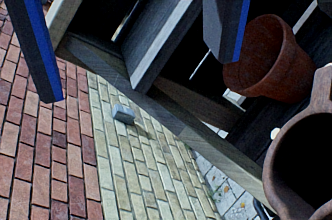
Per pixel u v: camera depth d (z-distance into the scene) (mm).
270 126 618
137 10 583
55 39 522
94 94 2319
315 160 386
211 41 162
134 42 555
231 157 510
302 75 545
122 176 1792
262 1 623
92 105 2187
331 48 566
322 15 607
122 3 572
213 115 679
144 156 2063
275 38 593
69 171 1591
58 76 147
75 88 2237
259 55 618
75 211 1417
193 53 647
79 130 1893
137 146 2100
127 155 1962
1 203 1238
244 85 594
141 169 1931
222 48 155
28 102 1829
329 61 561
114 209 1555
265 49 613
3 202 1247
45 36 125
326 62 565
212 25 156
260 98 665
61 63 2401
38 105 1871
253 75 617
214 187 2117
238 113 692
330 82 331
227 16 142
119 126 2167
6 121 1620
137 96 525
